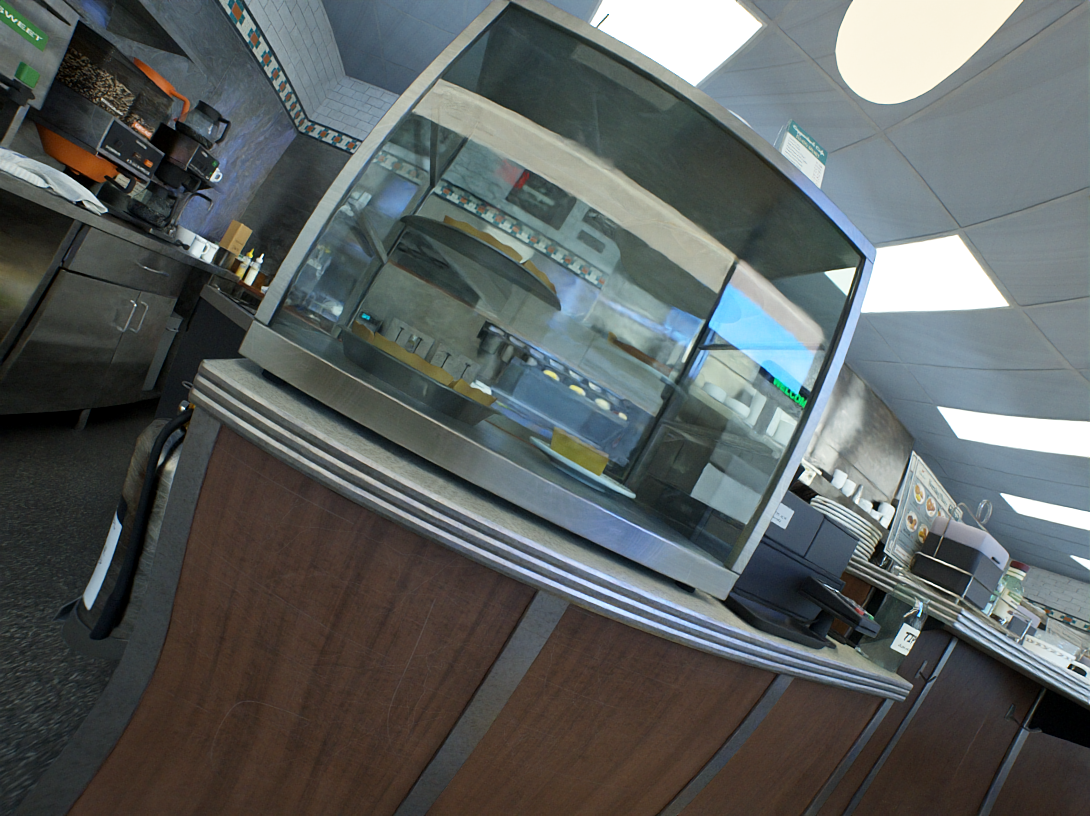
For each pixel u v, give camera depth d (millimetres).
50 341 1170
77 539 1055
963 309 2052
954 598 915
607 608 482
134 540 526
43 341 1153
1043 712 1234
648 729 546
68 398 1319
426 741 483
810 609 833
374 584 450
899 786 1143
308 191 3188
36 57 1113
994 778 1246
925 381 3114
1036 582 5180
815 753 653
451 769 488
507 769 511
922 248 1904
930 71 782
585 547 556
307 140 3105
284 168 3100
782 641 565
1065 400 2156
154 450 518
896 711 1072
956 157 1358
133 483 545
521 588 483
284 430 396
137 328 1494
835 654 643
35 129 1268
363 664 457
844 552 853
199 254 1843
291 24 2139
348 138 3188
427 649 470
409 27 2214
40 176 1037
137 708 401
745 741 595
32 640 801
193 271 2020
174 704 410
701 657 545
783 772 640
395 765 480
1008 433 2782
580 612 500
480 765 503
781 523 801
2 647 777
